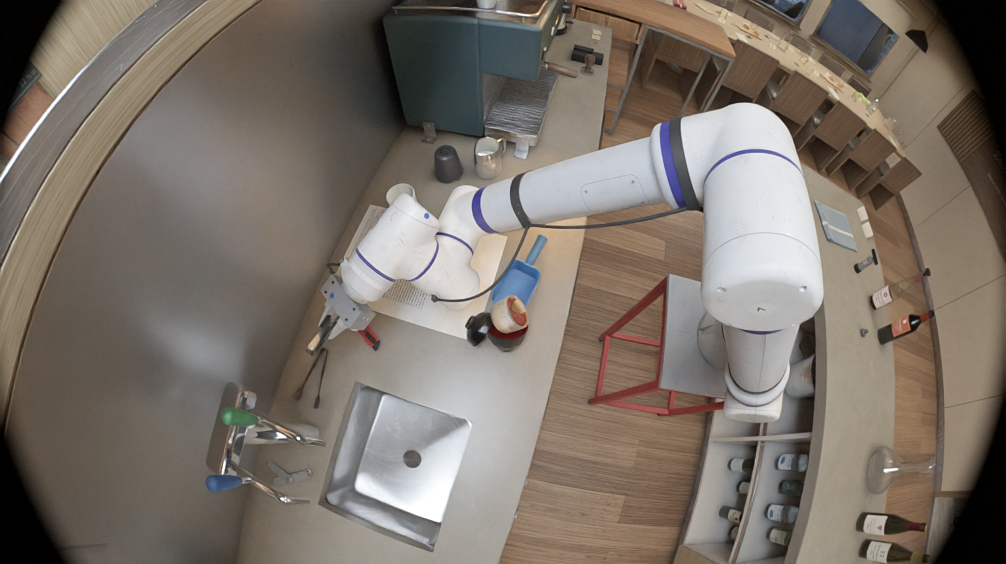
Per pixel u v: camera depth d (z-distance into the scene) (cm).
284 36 45.5
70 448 16.7
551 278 88.2
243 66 40.0
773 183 25.0
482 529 64.1
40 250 6.6
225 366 55.1
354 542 60.9
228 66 36.9
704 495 128.8
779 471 99.9
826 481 61.8
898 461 124.0
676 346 91.9
